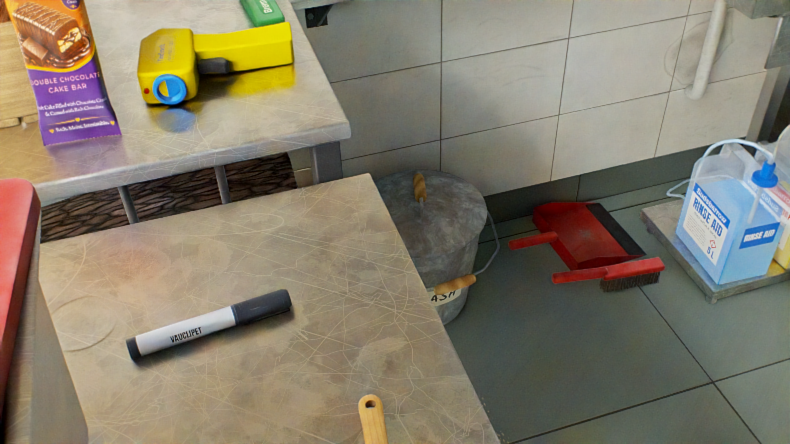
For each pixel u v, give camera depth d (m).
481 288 1.866
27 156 0.777
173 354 0.632
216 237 0.737
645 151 2.043
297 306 0.667
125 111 0.834
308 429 0.574
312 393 0.599
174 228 0.749
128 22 0.992
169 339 0.627
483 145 1.858
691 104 1.986
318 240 0.730
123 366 0.624
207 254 0.720
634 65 1.845
